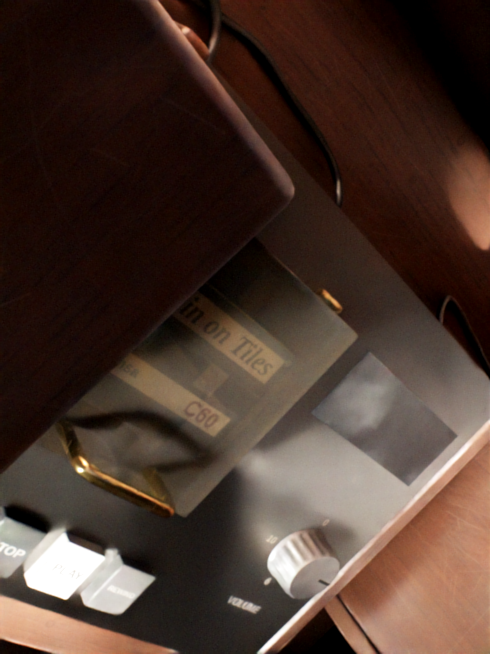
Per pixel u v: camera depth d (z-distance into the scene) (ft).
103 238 0.422
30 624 1.525
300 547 1.298
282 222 0.985
